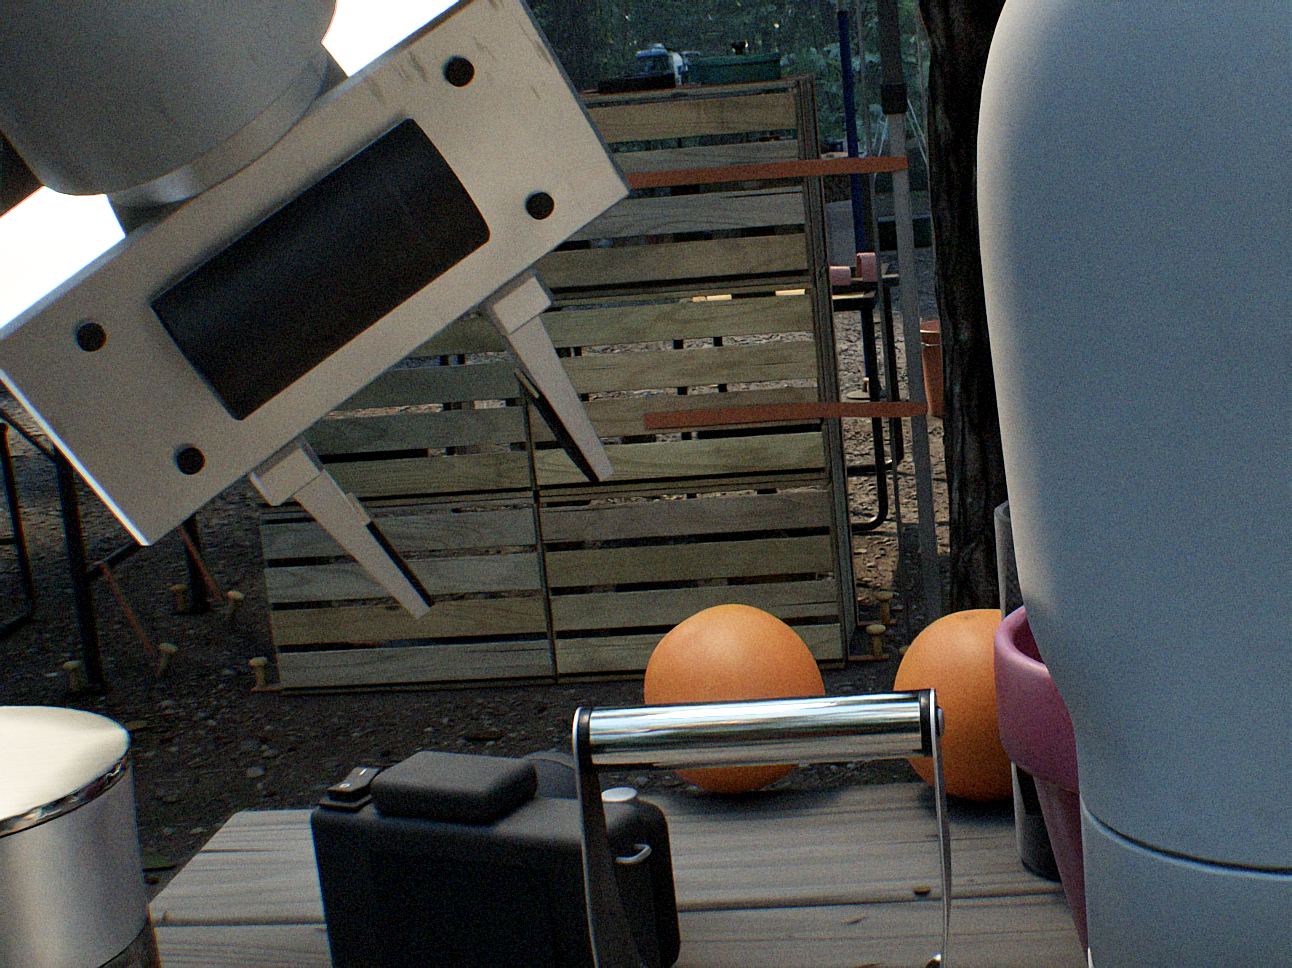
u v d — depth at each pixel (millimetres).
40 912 448
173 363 467
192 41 421
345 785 763
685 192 3837
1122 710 366
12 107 425
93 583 4916
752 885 847
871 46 16777
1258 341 337
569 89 489
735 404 3779
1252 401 340
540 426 3801
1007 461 379
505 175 490
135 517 479
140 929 481
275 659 4180
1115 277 348
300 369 470
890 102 3620
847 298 4789
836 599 3829
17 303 447
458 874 738
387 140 468
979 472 2955
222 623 4469
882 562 4598
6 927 443
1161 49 335
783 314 3749
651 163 3715
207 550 5165
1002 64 359
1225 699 353
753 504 3807
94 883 462
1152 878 369
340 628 3880
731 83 3784
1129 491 356
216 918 845
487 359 7923
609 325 3765
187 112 427
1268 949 357
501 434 3806
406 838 745
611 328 3766
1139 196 342
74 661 4016
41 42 411
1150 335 347
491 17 471
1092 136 345
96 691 4002
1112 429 356
